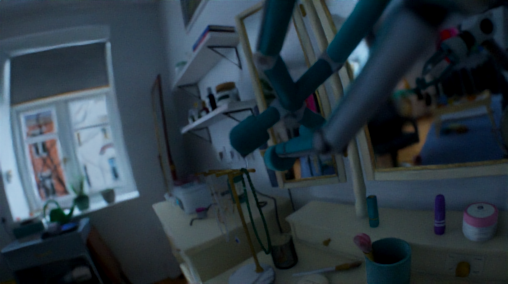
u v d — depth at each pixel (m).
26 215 1.054
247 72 0.828
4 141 0.977
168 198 1.027
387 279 0.241
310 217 0.533
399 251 0.288
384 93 0.064
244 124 0.147
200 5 0.983
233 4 0.802
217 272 0.546
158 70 1.749
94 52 1.600
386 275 0.241
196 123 0.970
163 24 1.691
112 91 1.744
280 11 0.087
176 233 0.629
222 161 1.196
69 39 1.414
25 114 1.238
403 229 0.334
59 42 1.373
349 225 0.429
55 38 1.293
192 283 0.878
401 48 0.050
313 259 0.457
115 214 1.415
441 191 0.350
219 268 0.553
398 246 0.290
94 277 0.972
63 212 1.059
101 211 1.353
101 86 1.614
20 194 1.060
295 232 0.568
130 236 1.447
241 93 0.894
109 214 1.386
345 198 0.575
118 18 1.556
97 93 1.666
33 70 1.230
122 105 1.534
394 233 0.335
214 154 1.268
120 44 1.560
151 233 1.554
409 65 0.054
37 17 1.093
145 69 1.679
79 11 1.334
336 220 0.472
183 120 1.643
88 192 1.511
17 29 0.982
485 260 0.181
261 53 0.114
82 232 0.986
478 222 0.202
